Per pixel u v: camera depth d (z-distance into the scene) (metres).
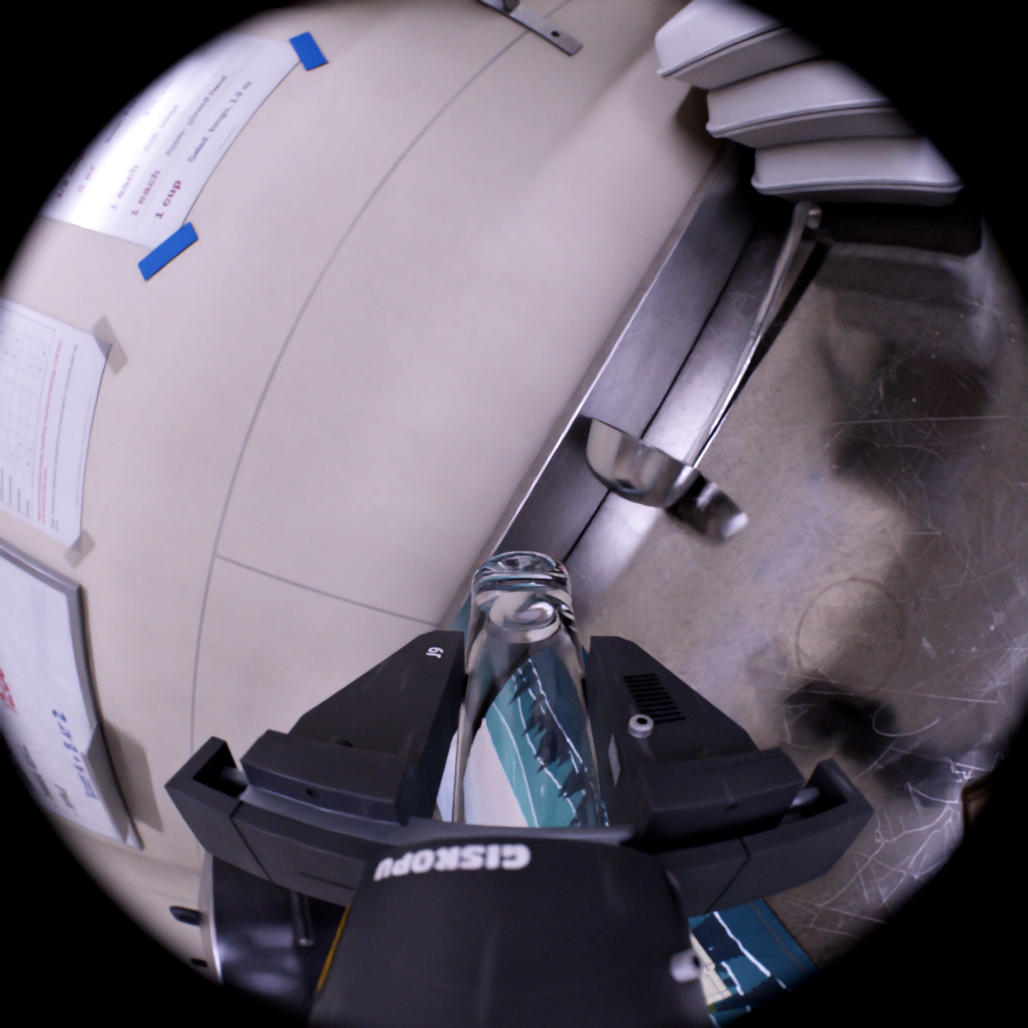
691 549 0.296
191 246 0.203
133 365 0.220
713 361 0.334
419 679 0.108
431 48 0.183
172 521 0.286
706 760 0.066
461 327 0.317
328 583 0.371
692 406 0.341
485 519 0.404
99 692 0.302
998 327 0.105
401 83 0.196
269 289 0.247
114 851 0.403
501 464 0.385
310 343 0.279
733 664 0.232
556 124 0.253
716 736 0.081
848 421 0.211
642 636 0.304
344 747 0.069
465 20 0.171
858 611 0.174
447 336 0.317
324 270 0.257
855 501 0.195
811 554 0.213
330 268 0.258
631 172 0.294
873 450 0.191
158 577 0.297
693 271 0.325
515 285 0.316
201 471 0.282
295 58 0.148
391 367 0.312
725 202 0.300
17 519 0.197
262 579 0.343
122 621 0.292
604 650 0.128
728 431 0.300
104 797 0.283
